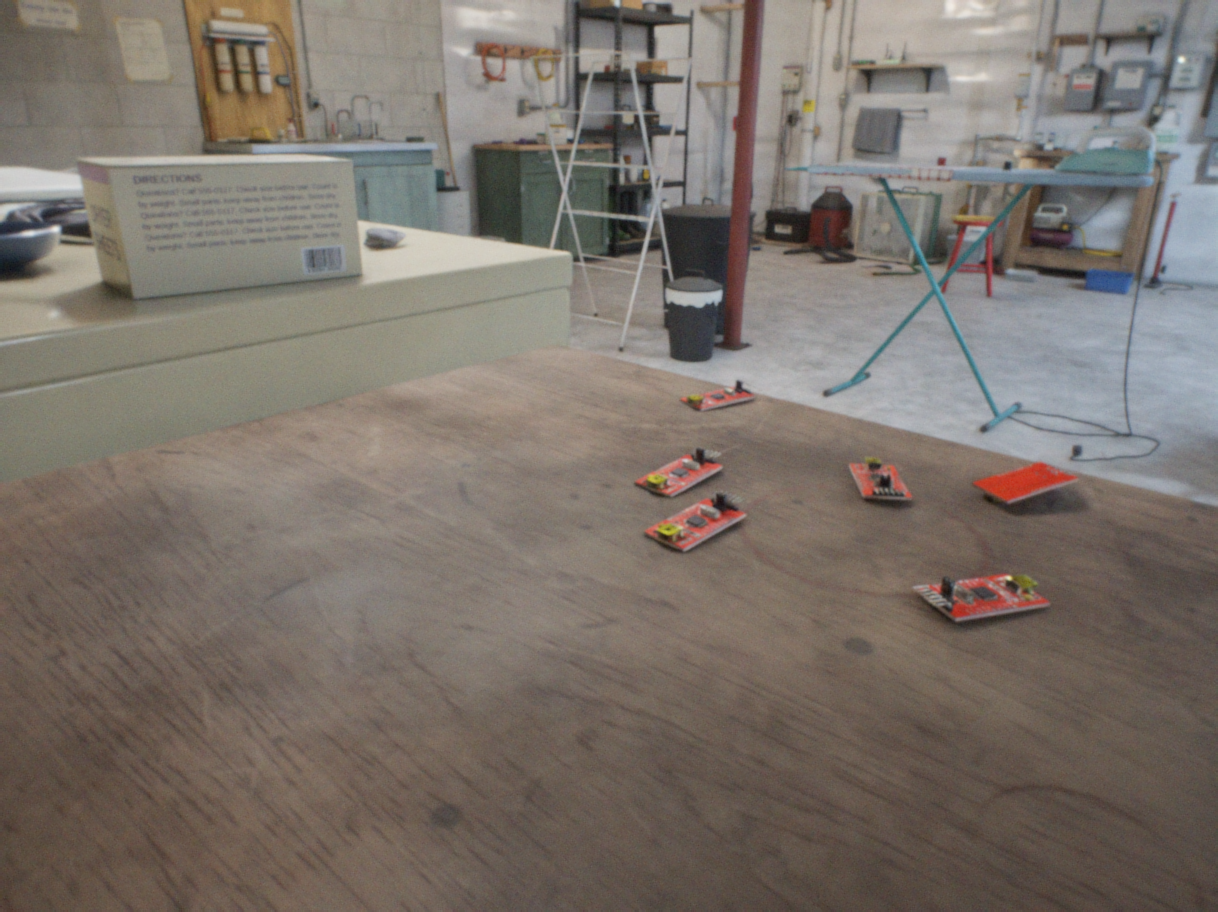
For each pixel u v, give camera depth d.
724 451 0.474
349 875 0.207
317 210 0.628
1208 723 0.264
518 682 0.278
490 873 0.208
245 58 4.564
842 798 0.233
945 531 0.385
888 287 5.667
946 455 0.473
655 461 0.459
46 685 0.274
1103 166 2.695
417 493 0.416
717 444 0.484
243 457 0.456
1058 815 0.228
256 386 0.591
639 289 5.482
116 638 0.298
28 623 0.306
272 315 0.587
